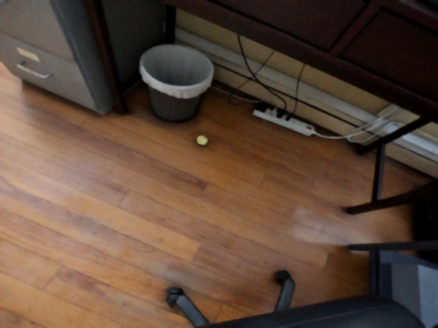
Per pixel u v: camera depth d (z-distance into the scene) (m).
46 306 0.650
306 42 0.438
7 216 0.736
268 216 0.938
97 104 0.912
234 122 1.138
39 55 0.735
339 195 1.067
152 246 0.790
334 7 0.371
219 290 0.769
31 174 0.814
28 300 0.647
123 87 0.898
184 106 0.928
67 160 0.867
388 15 0.353
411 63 0.399
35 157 0.846
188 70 0.995
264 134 1.143
